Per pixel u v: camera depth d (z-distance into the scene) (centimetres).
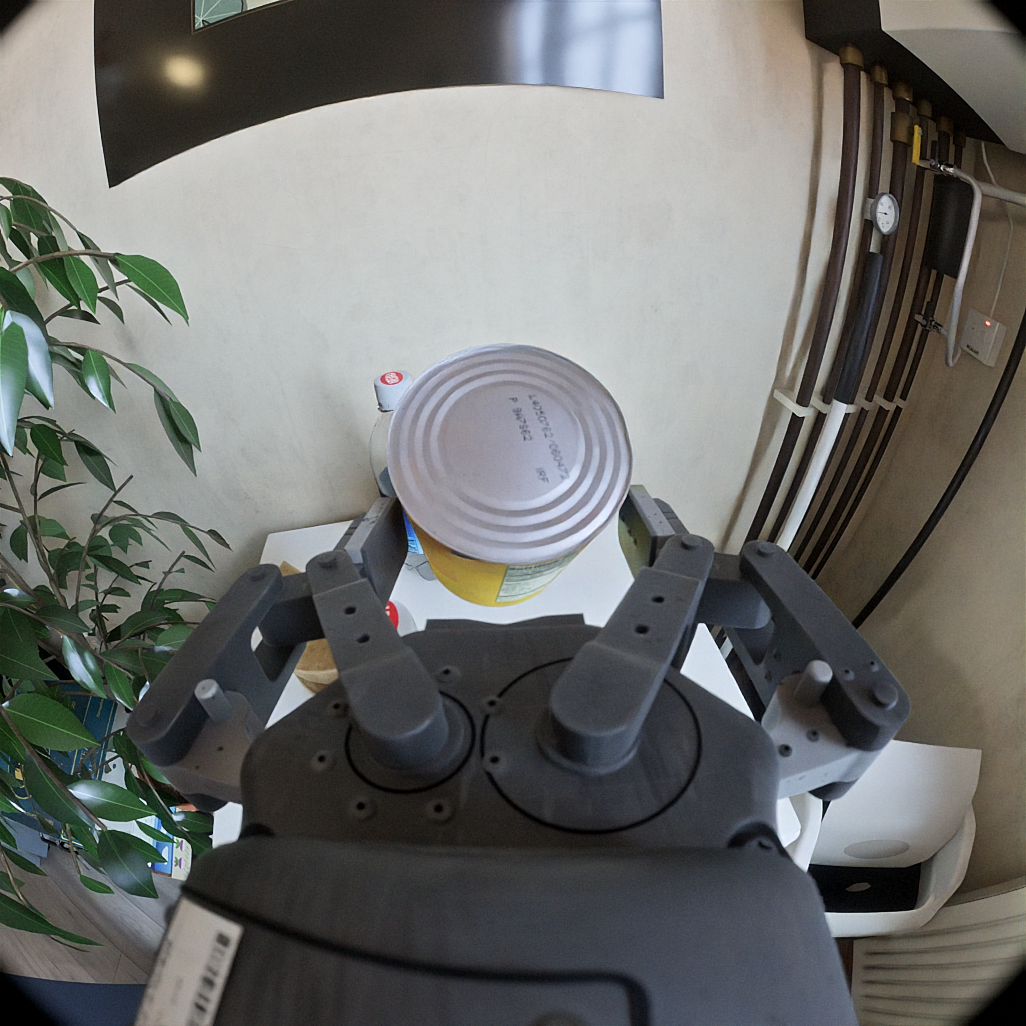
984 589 43.5
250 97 22.6
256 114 24.0
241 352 39.7
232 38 17.5
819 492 76.1
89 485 43.2
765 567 8.5
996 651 37.6
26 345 10.8
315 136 27.6
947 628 52.0
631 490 13.0
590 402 13.6
